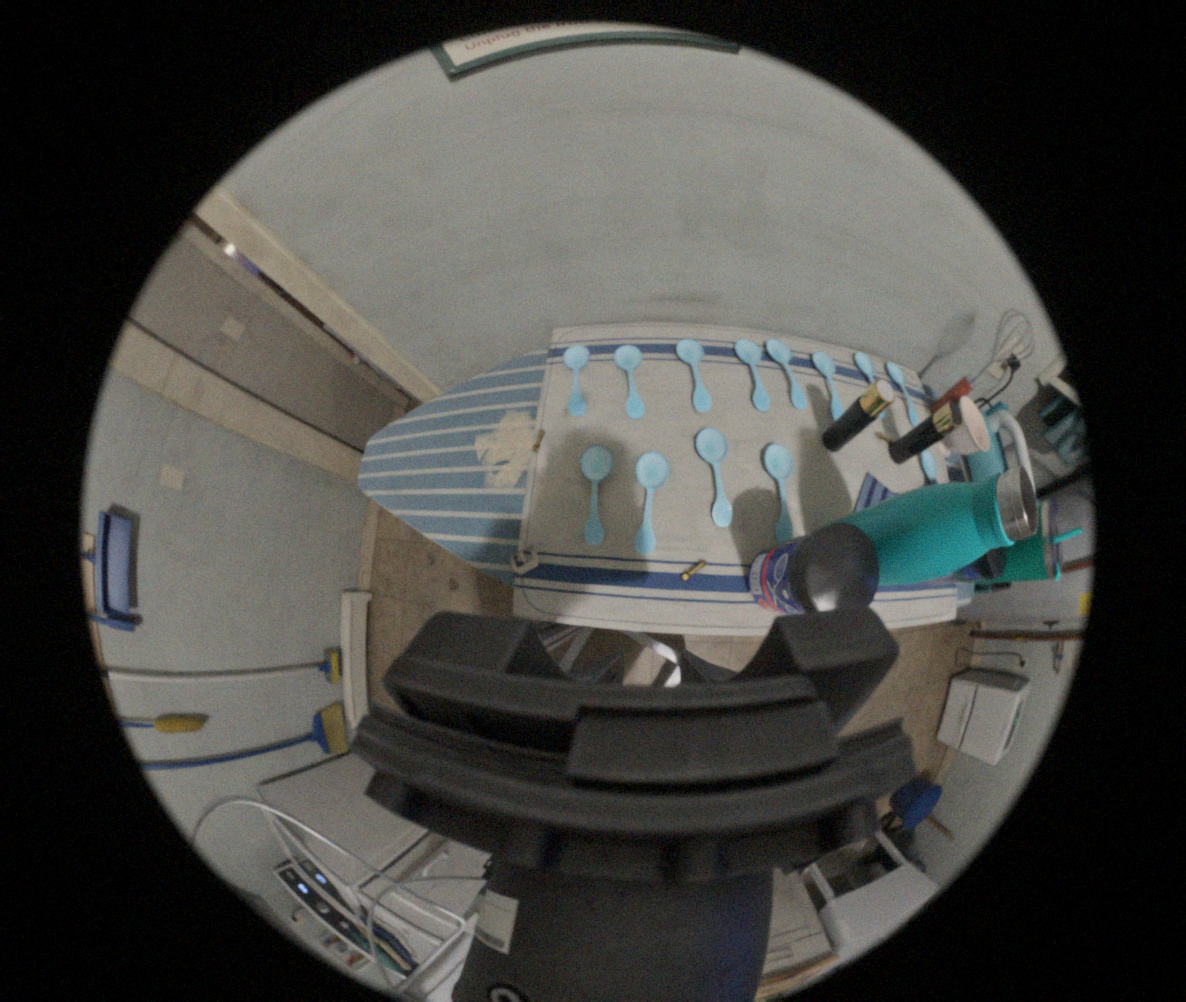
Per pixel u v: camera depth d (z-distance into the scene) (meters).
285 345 0.744
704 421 0.332
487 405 0.396
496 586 1.303
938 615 0.221
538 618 0.329
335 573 1.225
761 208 0.164
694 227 0.214
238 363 0.539
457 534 0.368
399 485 0.404
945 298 0.121
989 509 0.064
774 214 0.165
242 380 0.587
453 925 0.287
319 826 0.468
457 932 0.067
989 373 0.152
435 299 0.335
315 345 0.907
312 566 1.083
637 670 1.132
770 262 0.231
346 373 1.145
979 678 0.512
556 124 0.101
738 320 0.343
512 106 0.073
